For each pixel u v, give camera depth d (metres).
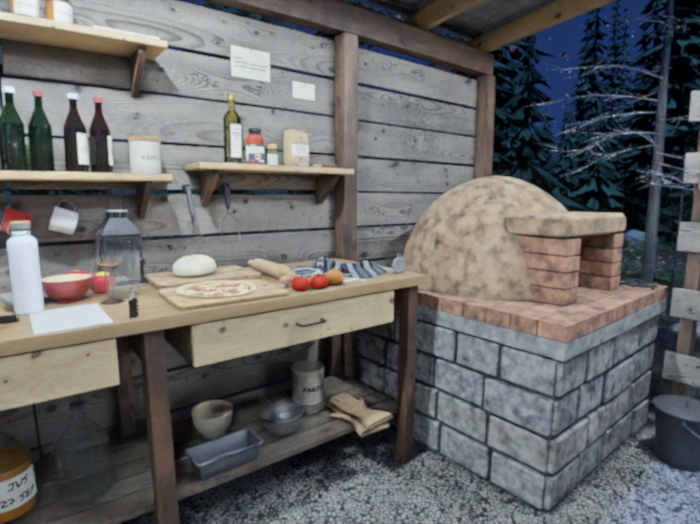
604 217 1.878
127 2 1.602
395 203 2.573
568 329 1.470
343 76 2.147
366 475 1.850
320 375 1.996
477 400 1.803
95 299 1.377
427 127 2.667
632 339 1.924
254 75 1.944
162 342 1.220
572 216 1.710
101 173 1.450
